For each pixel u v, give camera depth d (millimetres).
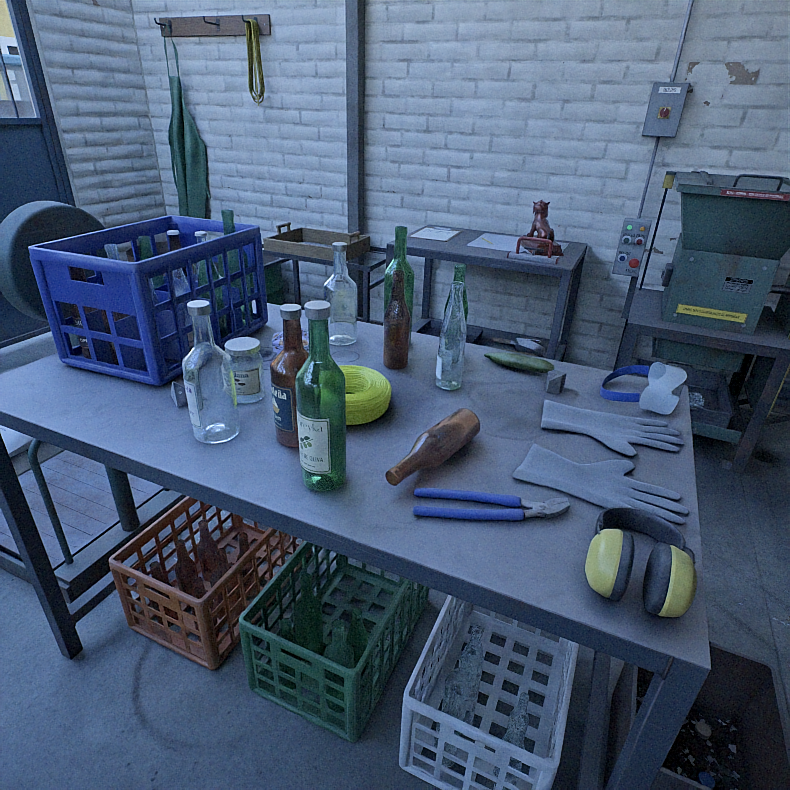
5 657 1472
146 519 1831
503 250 2629
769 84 2297
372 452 949
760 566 1870
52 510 1545
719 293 2181
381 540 757
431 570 720
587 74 2548
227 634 1478
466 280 3243
